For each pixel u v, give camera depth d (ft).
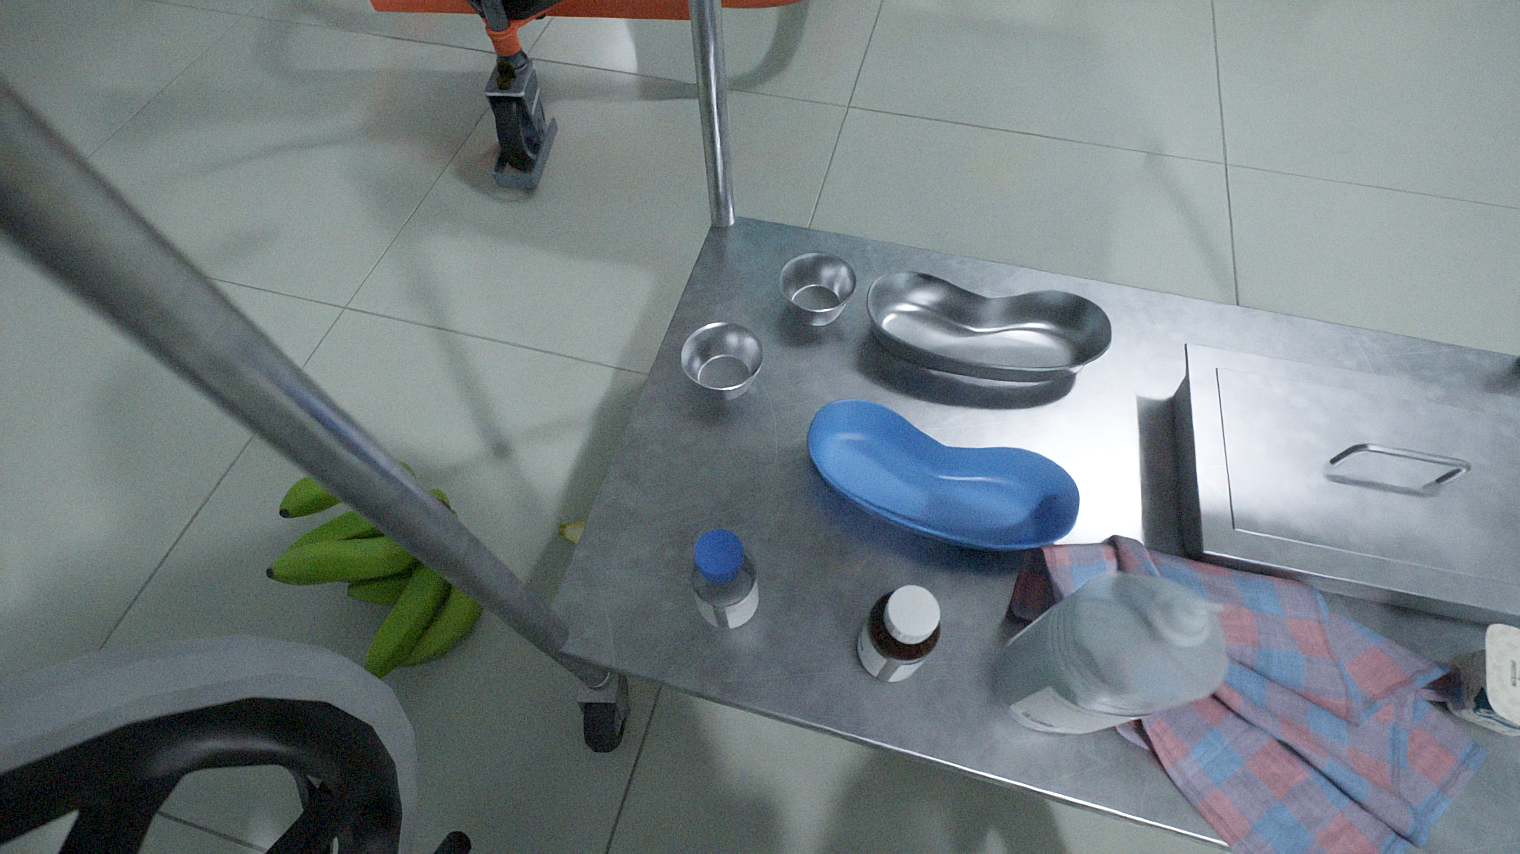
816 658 1.615
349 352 3.075
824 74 3.987
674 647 1.635
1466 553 1.535
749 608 1.561
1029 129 3.709
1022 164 3.574
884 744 1.522
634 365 3.004
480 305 3.190
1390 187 3.433
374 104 3.944
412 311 3.181
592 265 3.297
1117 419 1.913
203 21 4.401
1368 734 1.498
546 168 3.642
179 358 0.605
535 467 2.768
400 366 3.030
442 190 3.577
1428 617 1.630
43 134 0.467
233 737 1.184
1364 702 1.514
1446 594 1.496
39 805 0.911
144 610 2.515
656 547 1.759
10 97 0.448
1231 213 3.371
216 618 2.494
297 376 0.715
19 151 0.452
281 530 2.658
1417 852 1.400
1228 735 1.492
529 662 2.392
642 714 2.300
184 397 2.973
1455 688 1.503
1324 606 1.562
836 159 3.625
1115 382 1.973
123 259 0.527
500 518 2.662
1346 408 1.724
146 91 4.052
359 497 0.864
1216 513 1.600
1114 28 4.144
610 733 2.087
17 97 0.458
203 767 1.161
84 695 0.924
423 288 3.249
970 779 2.184
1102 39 4.092
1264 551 1.553
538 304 3.185
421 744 2.270
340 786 1.528
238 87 4.051
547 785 2.202
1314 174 3.491
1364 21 4.121
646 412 1.959
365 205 3.537
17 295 3.284
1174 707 1.530
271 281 3.294
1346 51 3.982
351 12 4.413
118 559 2.613
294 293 3.254
